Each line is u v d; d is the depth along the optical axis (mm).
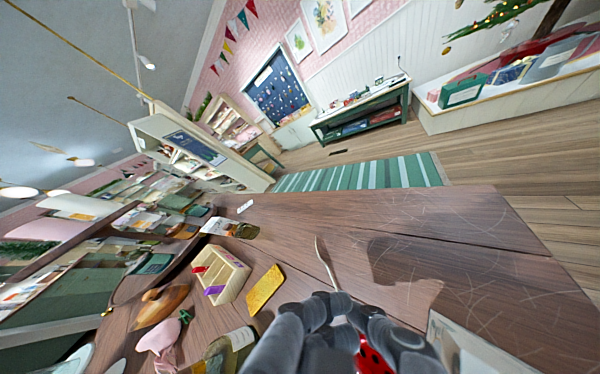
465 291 145
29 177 2293
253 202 614
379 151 1505
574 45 670
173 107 3092
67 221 374
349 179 1397
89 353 265
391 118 1697
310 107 2332
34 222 332
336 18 1437
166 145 1665
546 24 875
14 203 2708
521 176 703
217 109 3123
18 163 1902
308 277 240
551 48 705
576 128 739
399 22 1363
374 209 275
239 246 414
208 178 2352
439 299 150
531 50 934
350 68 1806
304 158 2559
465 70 1392
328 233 288
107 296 1774
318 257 246
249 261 344
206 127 3930
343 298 120
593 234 478
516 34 1257
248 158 2045
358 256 225
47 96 1379
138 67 1683
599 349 98
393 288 175
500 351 106
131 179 4164
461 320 134
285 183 2132
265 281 269
